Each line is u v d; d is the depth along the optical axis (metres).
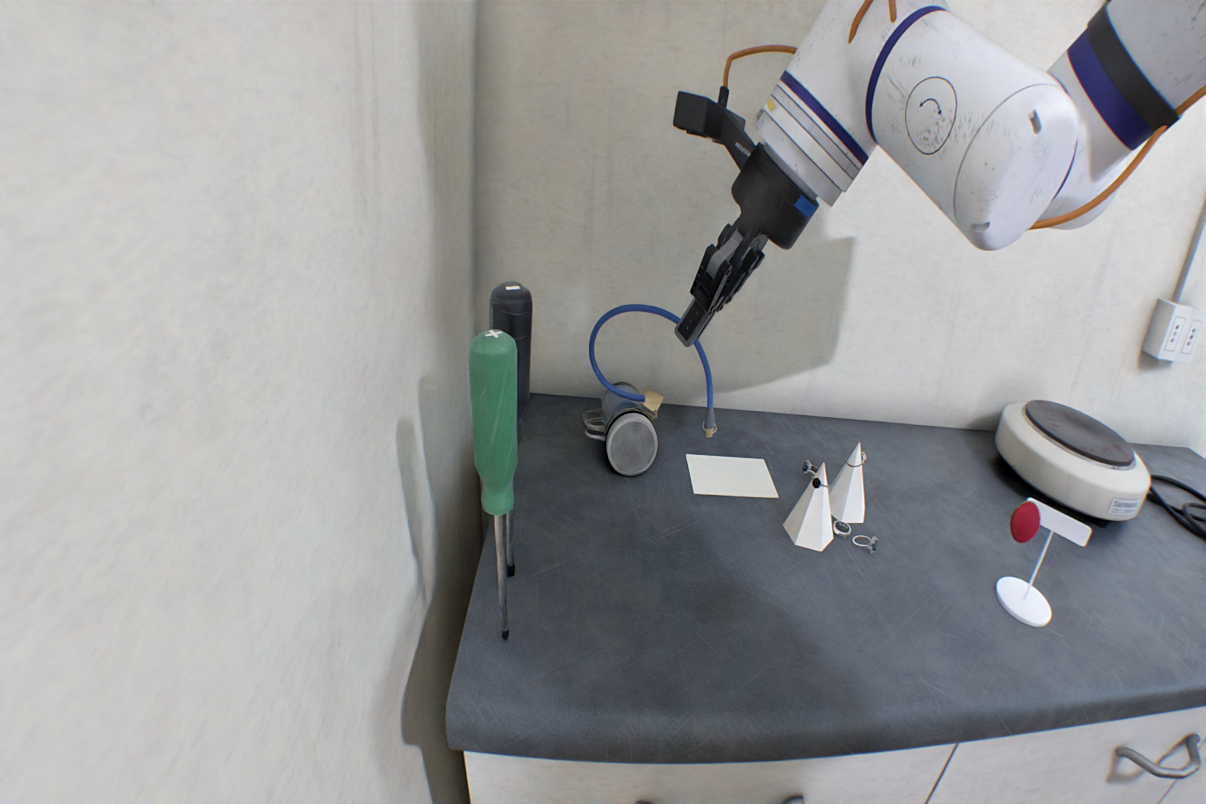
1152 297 0.715
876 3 0.365
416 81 0.404
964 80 0.306
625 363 0.737
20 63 0.104
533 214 0.663
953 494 0.631
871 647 0.429
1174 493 0.677
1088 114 0.330
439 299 0.530
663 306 0.710
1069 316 0.725
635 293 0.703
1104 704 0.390
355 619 0.346
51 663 0.120
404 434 0.445
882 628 0.447
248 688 0.218
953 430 0.779
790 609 0.462
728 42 0.595
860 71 0.378
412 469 0.471
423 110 0.429
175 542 0.173
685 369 0.742
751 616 0.453
